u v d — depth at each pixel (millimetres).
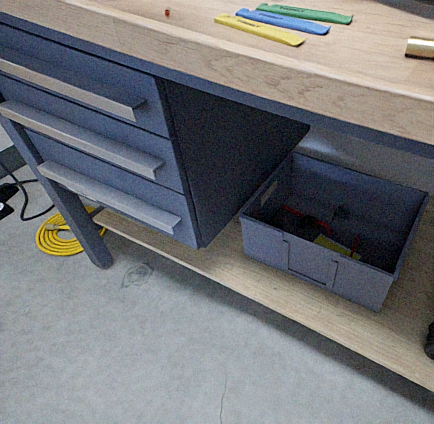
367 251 1072
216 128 754
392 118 361
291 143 1137
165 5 474
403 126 361
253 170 974
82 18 482
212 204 853
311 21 445
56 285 1279
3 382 1074
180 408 1018
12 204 1532
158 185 771
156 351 1122
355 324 926
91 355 1117
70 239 1397
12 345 1143
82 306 1225
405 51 377
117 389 1053
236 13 450
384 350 883
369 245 1087
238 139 847
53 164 932
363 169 1366
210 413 1009
